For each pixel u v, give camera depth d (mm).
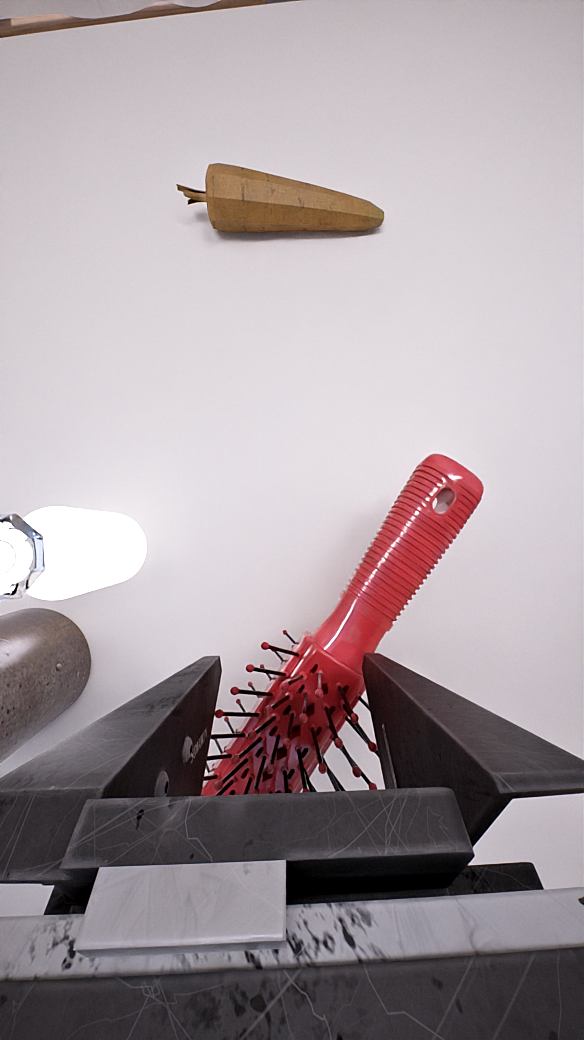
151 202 244
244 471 237
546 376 255
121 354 237
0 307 233
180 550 231
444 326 252
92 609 225
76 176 242
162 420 236
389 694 112
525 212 262
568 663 243
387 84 262
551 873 233
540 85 270
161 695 96
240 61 255
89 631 224
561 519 249
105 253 240
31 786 53
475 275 256
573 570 247
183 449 235
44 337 234
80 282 238
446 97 264
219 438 237
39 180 240
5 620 191
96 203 242
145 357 237
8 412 230
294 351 244
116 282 239
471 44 268
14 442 229
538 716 239
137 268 241
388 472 243
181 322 240
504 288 257
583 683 243
